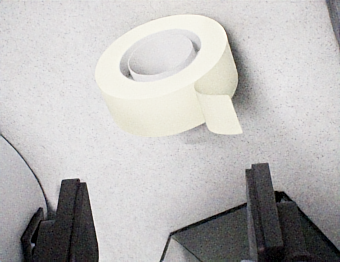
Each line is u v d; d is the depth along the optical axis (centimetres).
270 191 22.4
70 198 23.0
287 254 21.4
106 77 31.3
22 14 35.8
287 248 21.6
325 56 32.7
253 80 34.6
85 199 23.6
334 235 40.0
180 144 38.7
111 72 31.5
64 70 37.5
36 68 37.9
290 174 37.9
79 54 36.5
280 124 35.9
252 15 32.3
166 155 39.5
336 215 39.0
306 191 38.4
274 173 38.2
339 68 32.9
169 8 33.3
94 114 38.9
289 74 33.9
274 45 33.0
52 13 35.3
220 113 28.9
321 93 34.1
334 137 35.6
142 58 32.7
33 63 37.7
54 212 45.4
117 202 43.1
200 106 30.0
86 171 42.1
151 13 33.7
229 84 30.9
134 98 29.7
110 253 46.6
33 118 40.4
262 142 37.0
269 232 21.0
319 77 33.5
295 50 32.9
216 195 40.5
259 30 32.7
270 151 37.3
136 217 43.6
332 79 33.4
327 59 32.7
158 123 30.2
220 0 32.3
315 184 37.9
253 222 21.6
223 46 30.5
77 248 21.5
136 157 40.2
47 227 23.3
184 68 30.2
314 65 33.1
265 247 20.5
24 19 36.0
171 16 33.4
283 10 31.7
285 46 32.9
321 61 32.9
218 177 39.5
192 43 32.6
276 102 35.1
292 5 31.4
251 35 33.0
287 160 37.4
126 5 33.8
